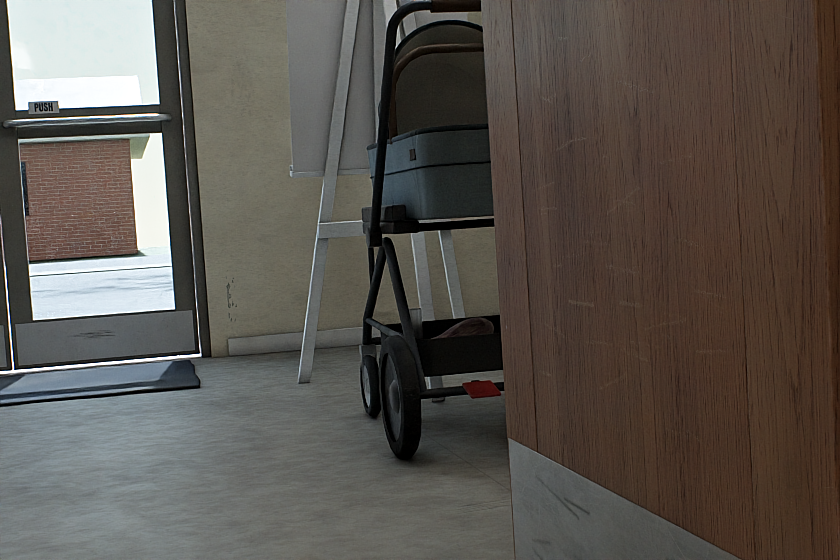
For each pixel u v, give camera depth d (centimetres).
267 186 524.0
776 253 91.7
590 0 122.6
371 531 219.5
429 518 226.1
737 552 101.3
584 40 124.9
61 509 252.8
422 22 404.4
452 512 229.5
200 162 517.0
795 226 88.9
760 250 93.9
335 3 396.0
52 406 404.8
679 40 104.5
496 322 345.7
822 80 84.8
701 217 103.0
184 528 230.4
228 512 240.8
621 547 125.1
